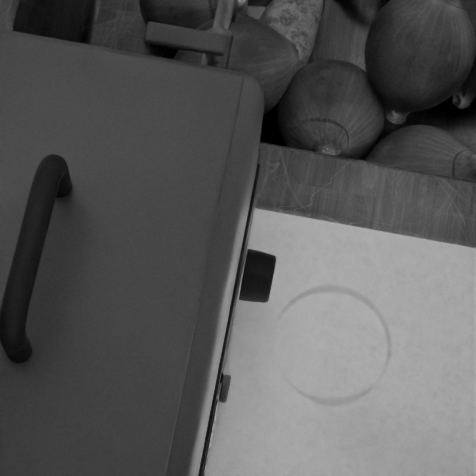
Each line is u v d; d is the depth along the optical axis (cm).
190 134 52.1
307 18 86.3
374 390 65.5
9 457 47.3
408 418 65.0
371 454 64.3
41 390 48.2
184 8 82.4
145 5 84.3
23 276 46.1
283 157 69.5
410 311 67.0
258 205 68.5
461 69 78.4
